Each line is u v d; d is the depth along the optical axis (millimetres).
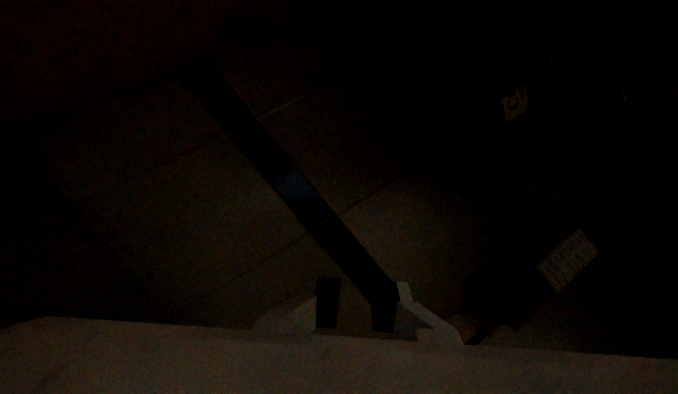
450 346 83
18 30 252
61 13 259
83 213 375
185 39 369
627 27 285
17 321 192
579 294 551
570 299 544
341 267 447
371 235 465
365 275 454
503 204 536
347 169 471
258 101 449
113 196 386
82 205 376
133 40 328
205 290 397
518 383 71
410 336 110
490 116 348
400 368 74
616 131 350
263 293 415
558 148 357
